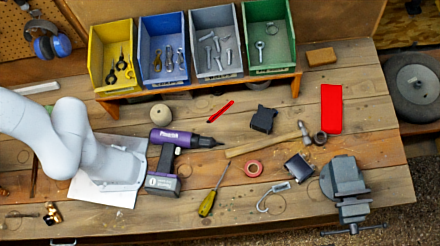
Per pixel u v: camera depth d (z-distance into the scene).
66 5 1.187
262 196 1.300
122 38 1.362
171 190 1.270
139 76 1.273
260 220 1.268
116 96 1.294
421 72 1.753
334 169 1.207
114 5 1.213
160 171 1.319
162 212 1.319
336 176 1.197
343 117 1.376
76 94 1.557
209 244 2.122
